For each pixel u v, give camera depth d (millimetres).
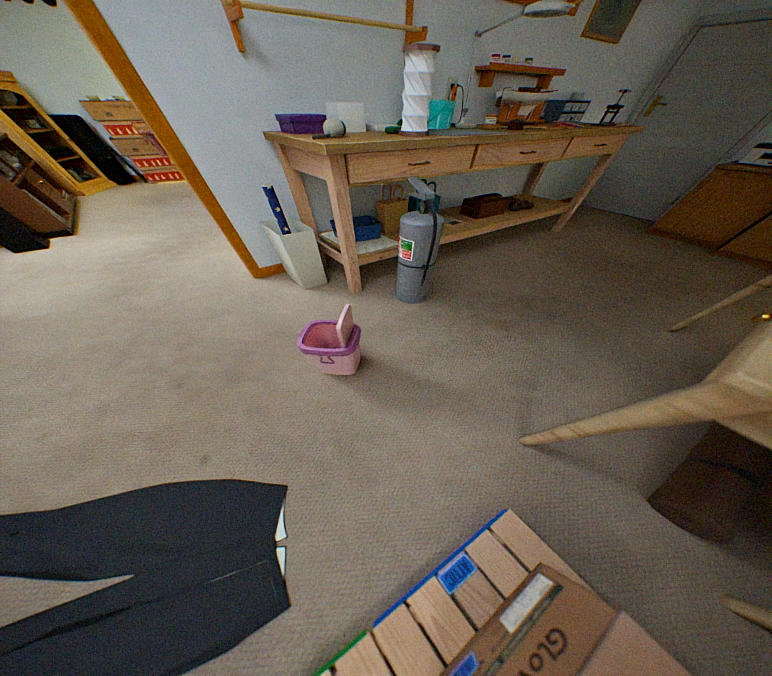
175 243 2094
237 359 1177
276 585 629
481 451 881
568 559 676
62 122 2802
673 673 374
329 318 1404
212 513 737
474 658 500
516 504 767
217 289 1602
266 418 962
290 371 1129
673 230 2211
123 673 532
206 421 951
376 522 730
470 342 1278
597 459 866
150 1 760
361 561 668
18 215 1929
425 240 1101
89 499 763
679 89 2036
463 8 1134
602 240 2242
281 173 1292
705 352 1245
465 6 1132
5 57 2482
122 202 2876
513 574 629
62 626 578
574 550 690
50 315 1395
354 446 889
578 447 895
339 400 1024
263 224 1339
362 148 891
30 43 2488
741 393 334
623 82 1957
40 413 967
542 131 1261
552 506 764
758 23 1669
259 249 1559
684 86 2011
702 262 1953
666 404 418
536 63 1498
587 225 2511
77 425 933
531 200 2208
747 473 715
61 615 590
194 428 930
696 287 1686
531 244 2162
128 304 1476
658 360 1203
